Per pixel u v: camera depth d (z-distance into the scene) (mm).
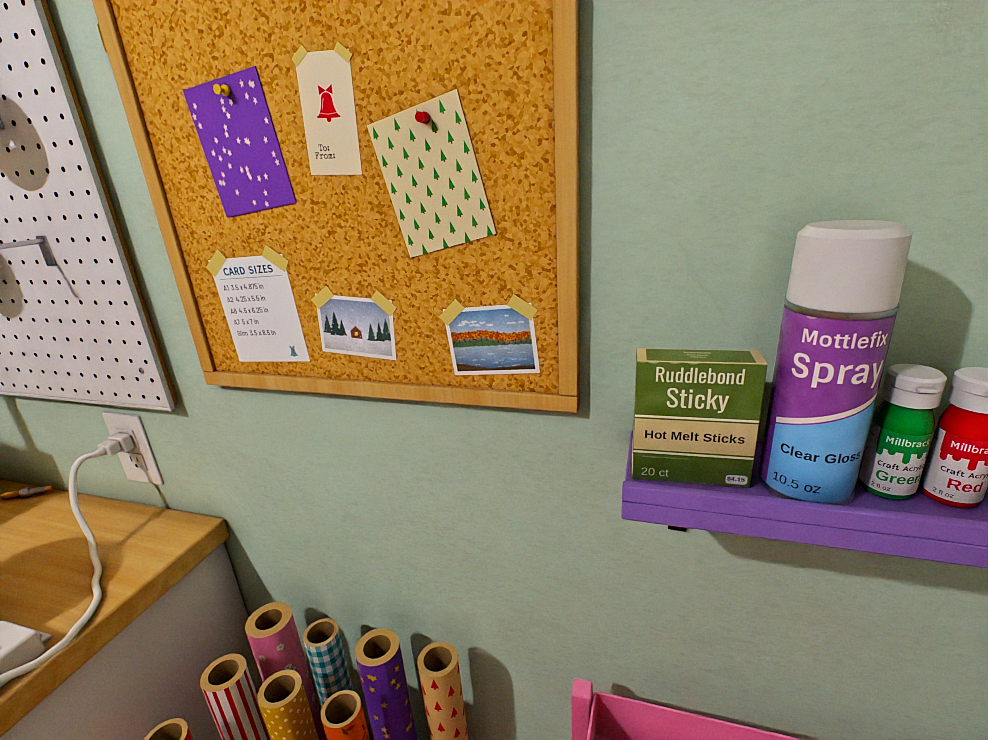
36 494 838
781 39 358
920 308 394
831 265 321
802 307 341
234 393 648
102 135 559
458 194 456
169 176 541
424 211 471
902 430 359
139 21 485
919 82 345
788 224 399
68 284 639
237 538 759
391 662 633
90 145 562
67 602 611
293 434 644
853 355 332
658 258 437
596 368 491
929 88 345
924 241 377
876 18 340
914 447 360
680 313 448
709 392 383
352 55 439
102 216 581
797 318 347
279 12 443
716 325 443
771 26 357
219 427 680
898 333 405
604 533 560
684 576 551
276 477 683
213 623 756
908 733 542
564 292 457
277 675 619
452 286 492
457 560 642
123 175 571
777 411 378
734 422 387
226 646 782
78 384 708
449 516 618
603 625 611
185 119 510
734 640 563
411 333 526
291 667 709
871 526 349
